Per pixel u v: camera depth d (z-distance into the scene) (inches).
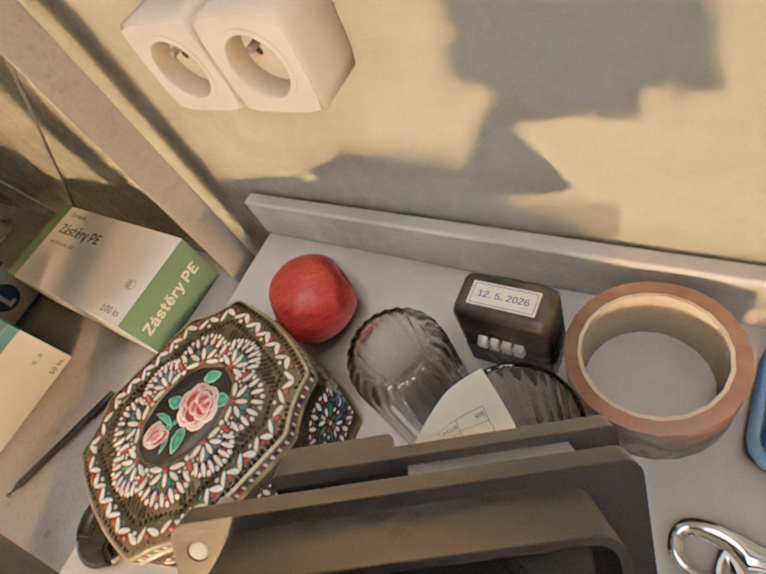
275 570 3.95
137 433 13.41
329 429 13.94
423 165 14.17
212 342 14.15
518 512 4.10
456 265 16.82
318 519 4.54
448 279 16.99
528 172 12.60
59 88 14.70
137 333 20.83
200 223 19.71
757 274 11.61
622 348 13.78
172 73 13.06
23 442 22.51
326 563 3.92
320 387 13.25
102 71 17.42
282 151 16.75
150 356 22.47
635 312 13.04
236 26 10.32
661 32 8.46
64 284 22.86
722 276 11.88
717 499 11.32
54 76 14.54
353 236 18.30
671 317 12.75
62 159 26.92
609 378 13.49
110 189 27.67
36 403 23.49
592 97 10.05
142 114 18.79
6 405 22.46
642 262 12.76
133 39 12.24
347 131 14.35
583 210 12.90
